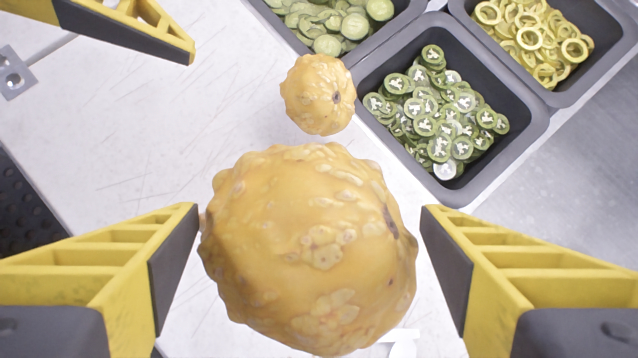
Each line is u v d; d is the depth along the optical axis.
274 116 0.423
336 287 0.112
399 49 0.491
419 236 0.402
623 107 0.614
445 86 0.513
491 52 0.499
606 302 0.092
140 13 0.159
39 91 0.410
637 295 0.090
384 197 0.126
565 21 0.561
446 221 0.122
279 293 0.117
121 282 0.084
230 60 0.435
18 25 0.427
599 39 0.555
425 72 0.519
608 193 0.605
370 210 0.119
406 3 0.525
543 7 0.561
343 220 0.114
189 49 0.152
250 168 0.132
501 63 0.495
